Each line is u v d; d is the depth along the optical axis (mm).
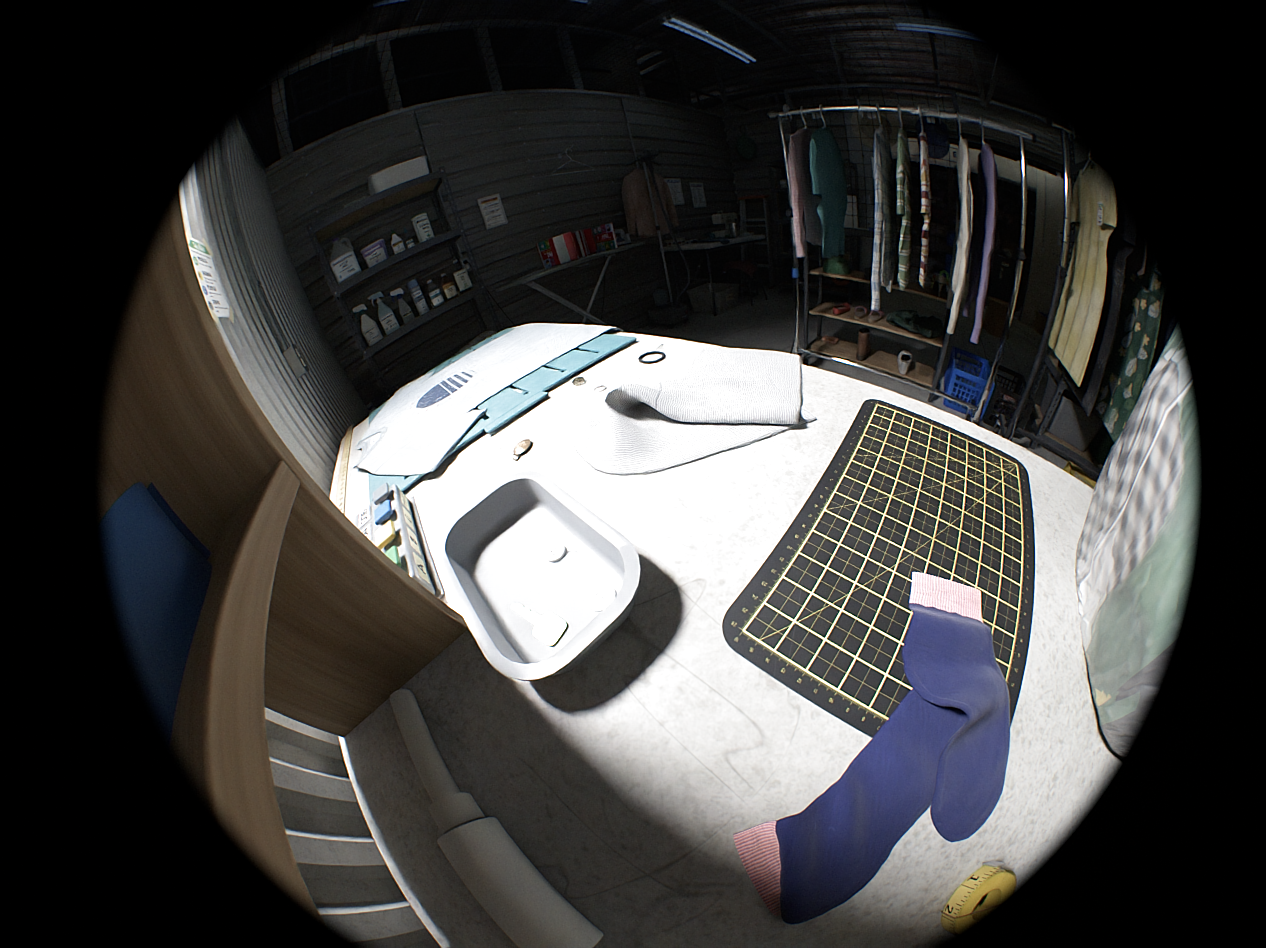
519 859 87
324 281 1045
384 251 1109
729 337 2428
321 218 814
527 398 506
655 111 1814
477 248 1671
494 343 876
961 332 2067
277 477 87
